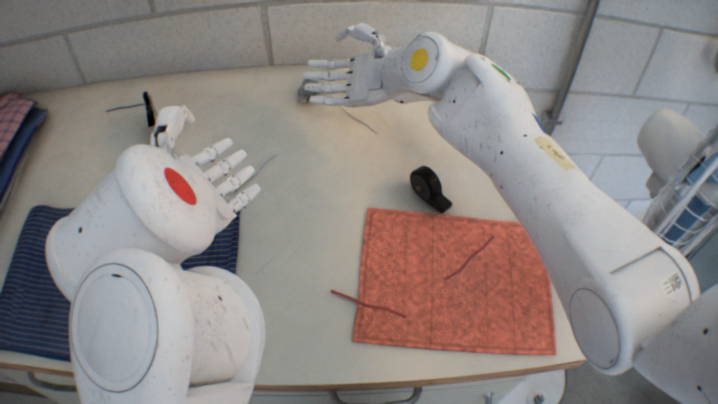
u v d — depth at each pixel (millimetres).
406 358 545
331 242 644
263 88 839
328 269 618
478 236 644
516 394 1310
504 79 489
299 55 868
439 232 648
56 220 649
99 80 870
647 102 969
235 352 257
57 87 868
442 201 656
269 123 783
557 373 1355
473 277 606
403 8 793
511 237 643
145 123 789
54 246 251
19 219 661
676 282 304
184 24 791
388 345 554
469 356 545
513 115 460
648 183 667
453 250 631
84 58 820
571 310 363
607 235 345
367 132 770
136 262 214
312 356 547
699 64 864
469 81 507
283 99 820
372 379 530
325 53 867
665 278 306
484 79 483
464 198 689
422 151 745
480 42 857
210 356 234
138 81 865
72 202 683
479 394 767
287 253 633
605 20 796
